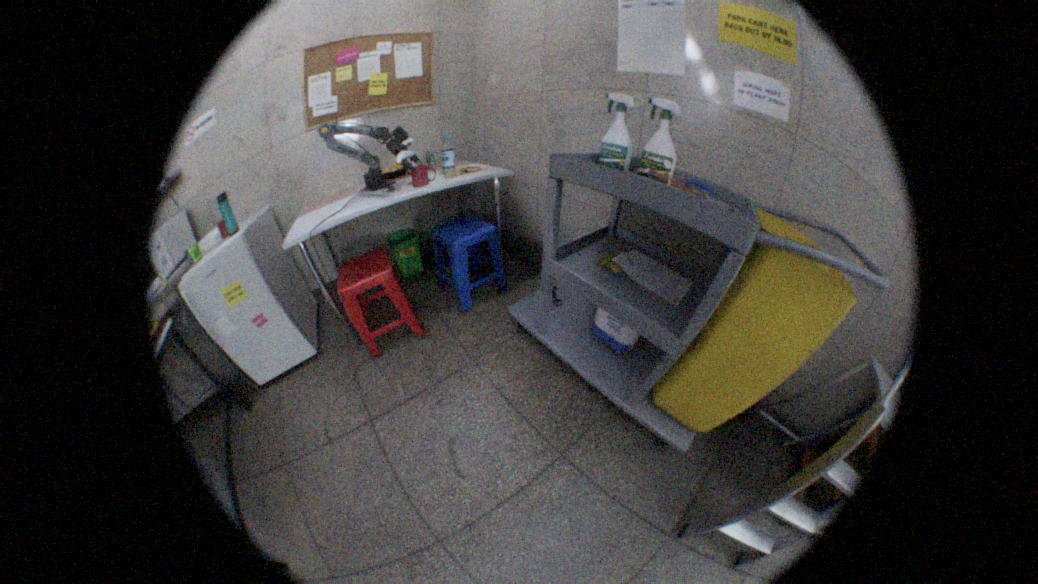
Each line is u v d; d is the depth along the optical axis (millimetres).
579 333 1022
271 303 623
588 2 487
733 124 462
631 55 568
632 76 628
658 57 504
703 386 506
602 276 769
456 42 977
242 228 457
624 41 542
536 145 1195
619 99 506
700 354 490
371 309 1280
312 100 626
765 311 321
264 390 637
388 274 890
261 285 558
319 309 1225
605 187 481
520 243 1740
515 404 897
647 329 552
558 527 488
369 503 449
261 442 405
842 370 294
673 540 365
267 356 647
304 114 637
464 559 358
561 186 611
